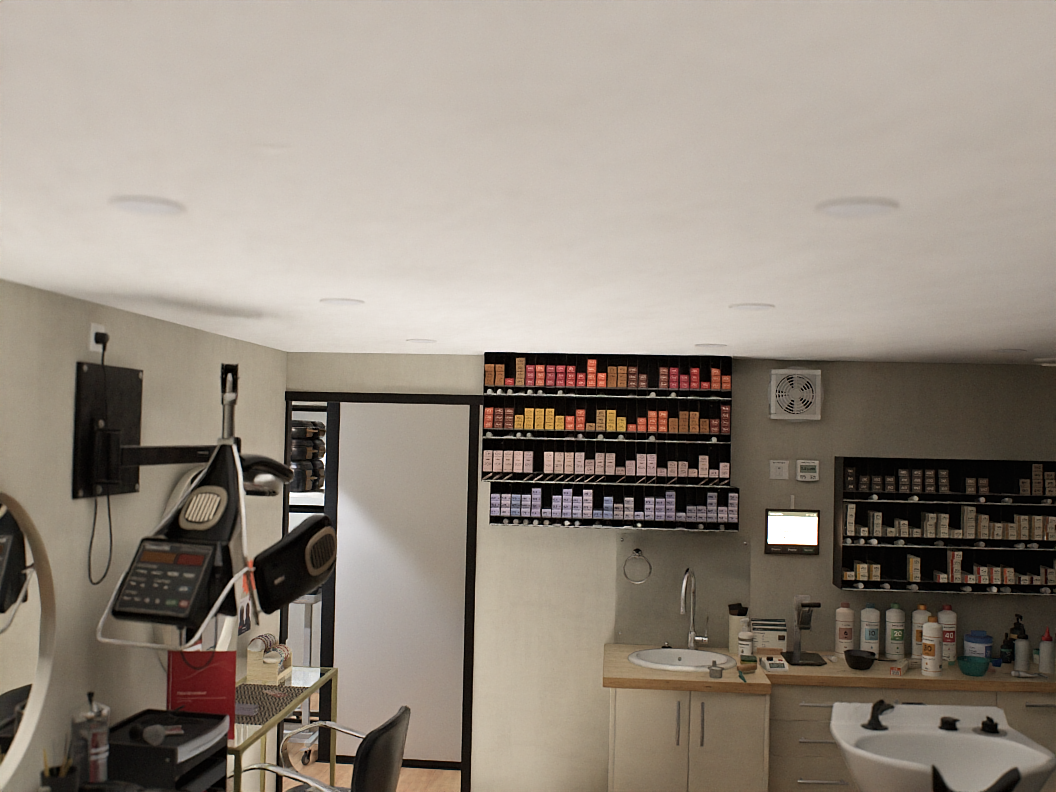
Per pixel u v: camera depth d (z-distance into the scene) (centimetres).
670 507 451.9
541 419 458.3
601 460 455.1
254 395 443.9
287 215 174.2
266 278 248.7
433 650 568.1
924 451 459.9
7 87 109.2
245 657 437.9
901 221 167.0
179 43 96.0
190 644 269.6
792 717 414.8
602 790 466.5
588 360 457.6
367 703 570.2
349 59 99.7
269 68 102.6
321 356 485.5
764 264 212.3
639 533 469.6
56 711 286.1
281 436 481.3
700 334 360.4
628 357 470.2
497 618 473.7
